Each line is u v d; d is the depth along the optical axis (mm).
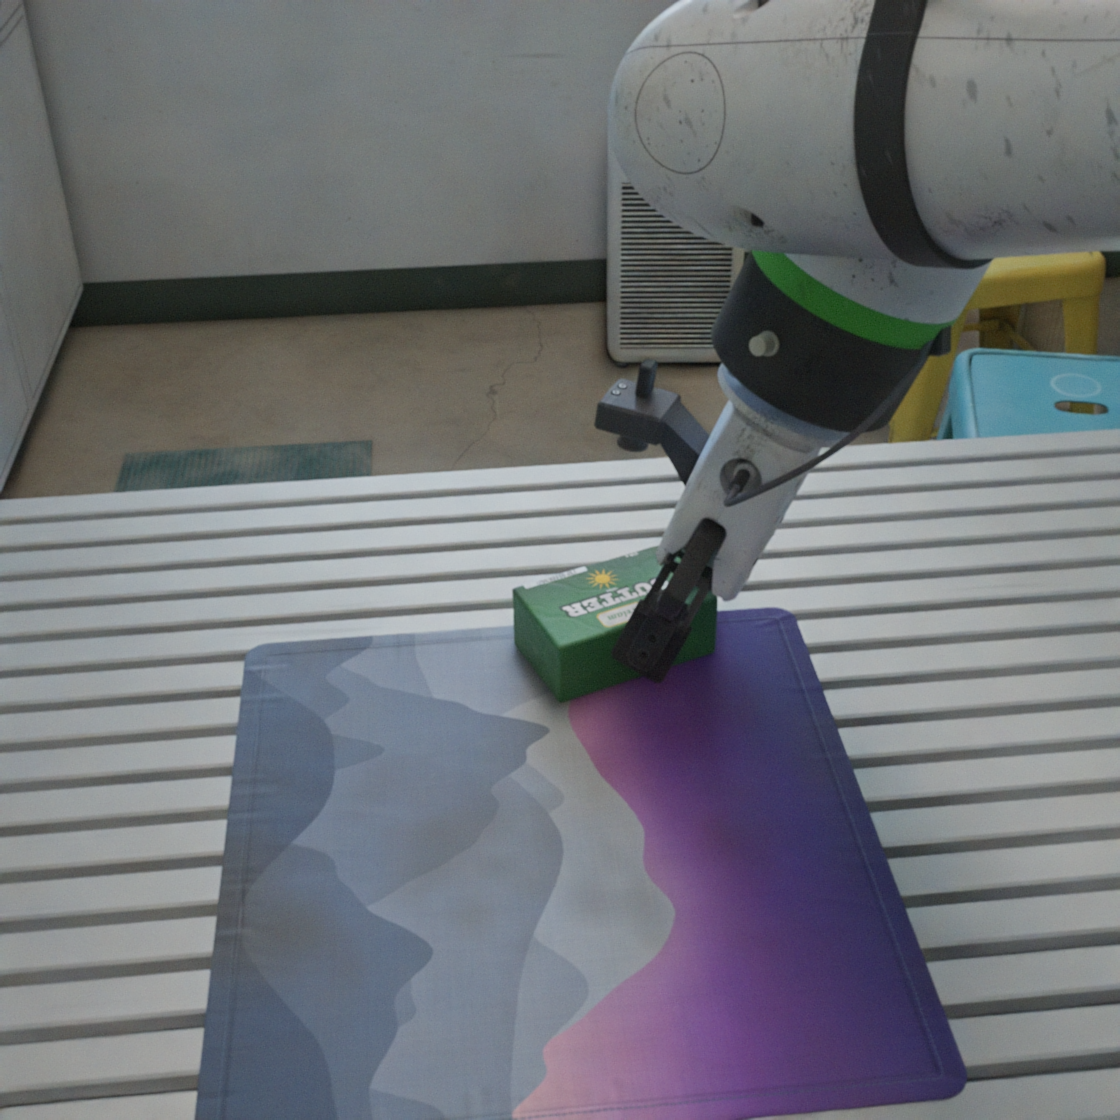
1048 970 675
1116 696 829
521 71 2976
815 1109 617
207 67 2921
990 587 910
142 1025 664
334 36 2908
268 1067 637
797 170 525
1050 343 2806
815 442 739
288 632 882
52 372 3041
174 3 2848
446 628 883
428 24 2910
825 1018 654
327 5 2874
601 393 2943
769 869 725
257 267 3164
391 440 2806
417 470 2719
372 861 732
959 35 478
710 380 2981
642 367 786
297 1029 652
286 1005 663
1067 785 773
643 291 2916
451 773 782
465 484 1011
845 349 692
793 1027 650
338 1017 657
